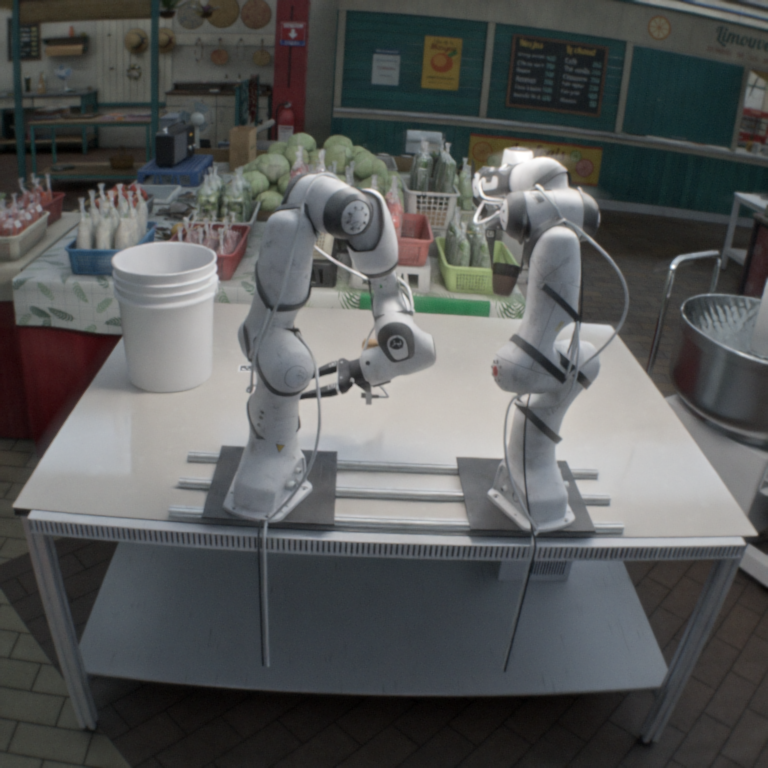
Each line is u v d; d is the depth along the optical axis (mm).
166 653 2021
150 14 6824
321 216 1430
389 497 1739
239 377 2233
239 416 2029
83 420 1945
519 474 1655
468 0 7510
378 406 2134
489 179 1822
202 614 2177
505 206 1557
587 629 2221
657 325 3102
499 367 1547
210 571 2354
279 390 1488
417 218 3216
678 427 2139
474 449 1961
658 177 8439
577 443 2022
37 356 2967
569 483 1796
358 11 7589
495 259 3288
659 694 2004
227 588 2291
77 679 1870
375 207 1521
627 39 7684
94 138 10153
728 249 6614
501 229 2102
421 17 7628
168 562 2372
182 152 4480
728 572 1753
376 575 2402
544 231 1496
